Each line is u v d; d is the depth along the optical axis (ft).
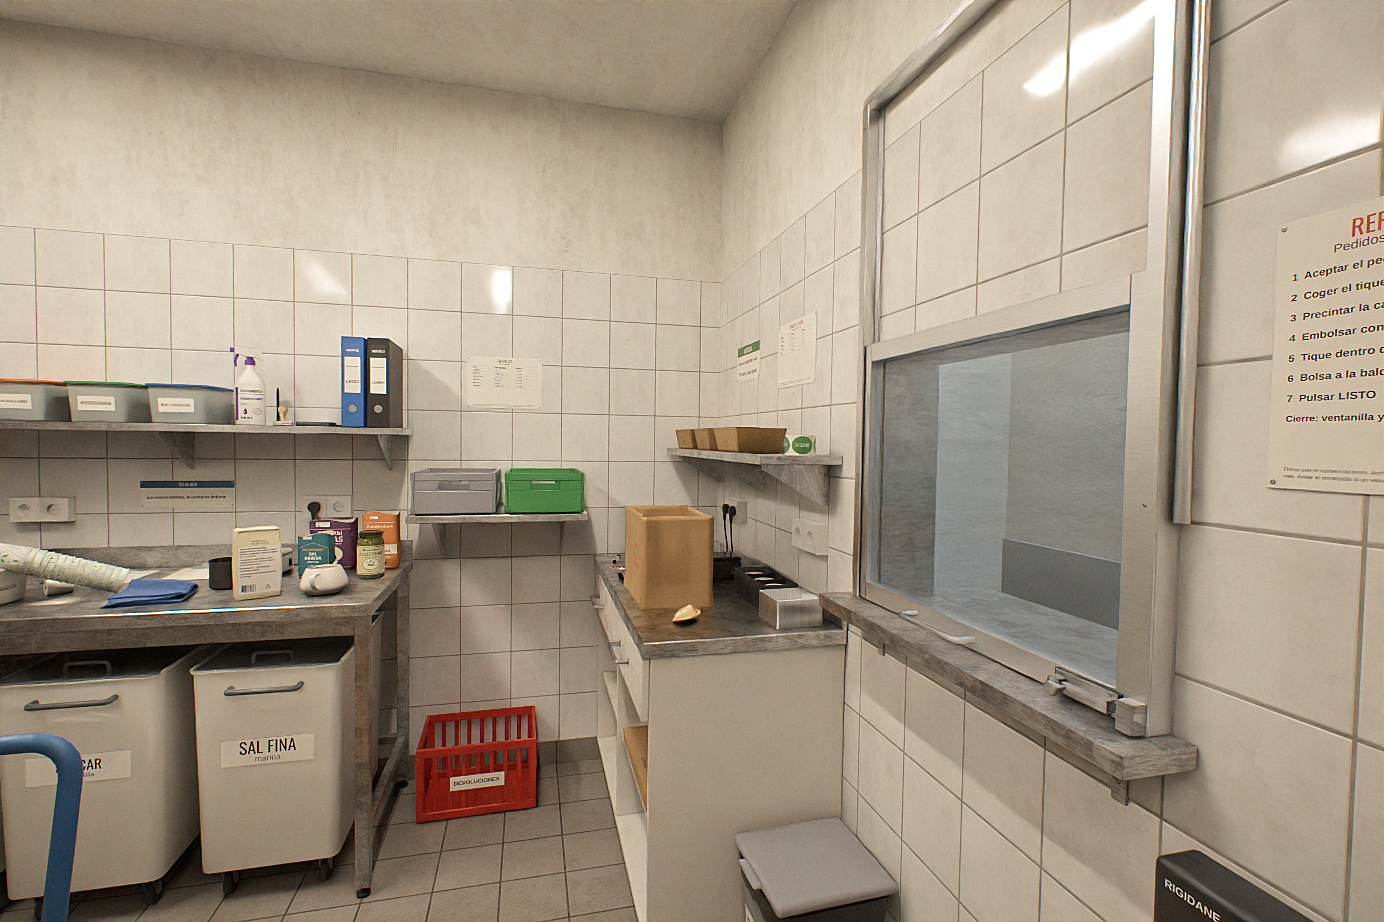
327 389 8.128
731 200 8.891
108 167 7.469
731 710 5.362
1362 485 2.132
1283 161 2.370
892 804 4.881
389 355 7.448
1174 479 2.711
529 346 8.730
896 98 4.887
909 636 4.100
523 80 8.270
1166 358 2.677
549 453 8.848
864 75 5.359
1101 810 3.104
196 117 7.670
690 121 9.177
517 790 7.852
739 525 8.467
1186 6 2.637
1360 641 2.142
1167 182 2.649
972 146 4.041
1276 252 2.391
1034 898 3.511
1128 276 2.844
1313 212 2.278
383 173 8.201
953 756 4.185
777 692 5.461
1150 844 2.859
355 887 6.325
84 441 7.506
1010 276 3.715
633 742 6.599
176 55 7.597
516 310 8.671
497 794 8.156
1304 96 2.307
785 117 7.019
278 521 8.043
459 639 8.638
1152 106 2.872
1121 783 2.979
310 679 6.259
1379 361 2.091
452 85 8.368
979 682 3.371
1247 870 2.474
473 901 6.325
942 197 4.333
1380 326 2.089
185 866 6.772
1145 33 2.907
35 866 5.778
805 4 6.524
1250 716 2.467
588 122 8.820
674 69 7.974
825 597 5.125
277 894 6.381
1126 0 3.000
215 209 7.752
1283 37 2.373
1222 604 2.569
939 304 4.358
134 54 7.493
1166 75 2.655
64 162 7.362
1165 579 2.719
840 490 5.727
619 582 7.284
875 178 5.098
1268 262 2.416
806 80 6.489
